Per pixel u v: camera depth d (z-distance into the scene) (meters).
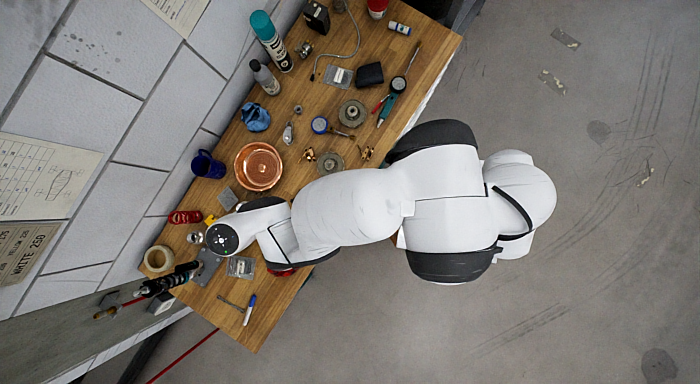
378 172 0.268
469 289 1.740
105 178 0.655
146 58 0.578
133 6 0.504
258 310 0.913
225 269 0.923
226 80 0.826
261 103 0.924
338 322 1.794
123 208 0.755
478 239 0.258
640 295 1.670
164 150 0.764
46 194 0.558
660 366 1.656
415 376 1.755
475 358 1.731
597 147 1.701
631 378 1.666
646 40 1.691
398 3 0.897
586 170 1.703
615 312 1.679
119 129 0.616
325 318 1.801
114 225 0.762
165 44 0.596
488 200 0.276
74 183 0.595
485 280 1.734
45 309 0.727
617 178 1.690
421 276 0.282
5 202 0.504
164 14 0.558
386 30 0.899
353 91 0.903
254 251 0.918
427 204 0.263
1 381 0.736
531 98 1.732
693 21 1.674
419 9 1.040
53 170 0.544
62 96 0.488
